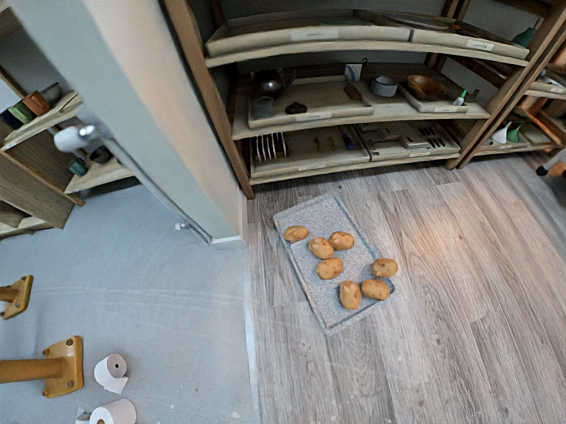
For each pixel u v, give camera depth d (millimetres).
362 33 385
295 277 707
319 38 391
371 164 813
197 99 472
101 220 917
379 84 649
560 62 805
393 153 821
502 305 552
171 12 285
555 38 332
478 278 624
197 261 762
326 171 812
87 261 779
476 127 697
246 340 594
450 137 847
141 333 605
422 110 599
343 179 942
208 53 422
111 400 464
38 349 532
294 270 722
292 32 374
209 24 608
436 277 652
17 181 652
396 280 666
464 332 531
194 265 753
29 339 551
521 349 455
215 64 398
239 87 793
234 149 638
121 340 586
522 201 788
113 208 958
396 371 503
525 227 708
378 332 577
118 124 268
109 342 579
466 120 977
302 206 850
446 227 759
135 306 662
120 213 932
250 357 563
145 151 329
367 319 605
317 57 874
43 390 412
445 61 900
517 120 1000
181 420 449
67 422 396
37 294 677
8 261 792
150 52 262
